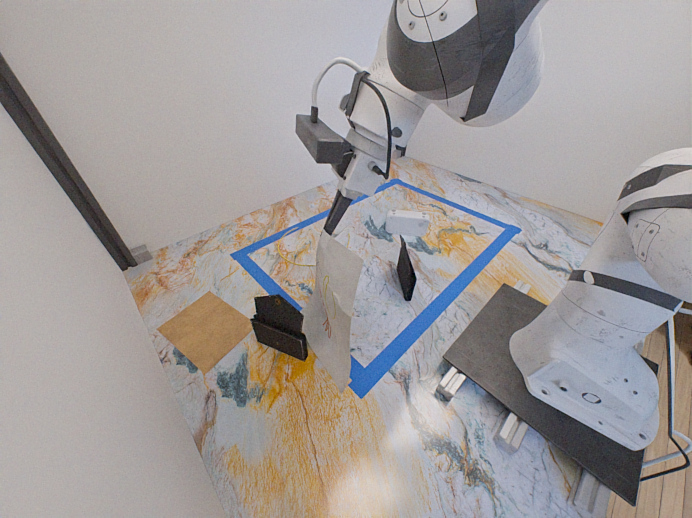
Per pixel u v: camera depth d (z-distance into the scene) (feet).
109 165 2.149
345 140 1.103
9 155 1.174
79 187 1.991
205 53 2.227
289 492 1.309
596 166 2.964
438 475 1.362
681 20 2.204
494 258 2.643
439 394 1.662
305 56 2.811
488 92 0.715
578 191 3.173
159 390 1.366
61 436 0.503
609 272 1.223
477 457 1.420
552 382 1.523
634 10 2.349
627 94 2.582
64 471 0.462
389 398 1.643
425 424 1.537
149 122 2.192
